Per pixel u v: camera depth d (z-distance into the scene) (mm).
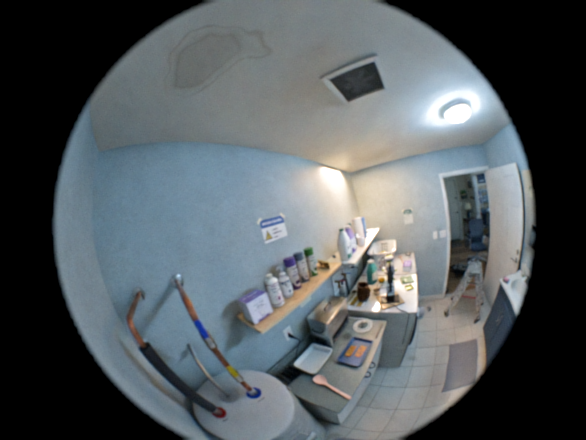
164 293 426
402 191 1860
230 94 388
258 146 904
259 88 403
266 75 341
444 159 1284
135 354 162
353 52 235
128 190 348
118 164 289
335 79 386
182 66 163
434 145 1149
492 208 751
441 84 223
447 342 714
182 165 556
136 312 293
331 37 177
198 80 255
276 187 1020
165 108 292
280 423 163
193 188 600
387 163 1912
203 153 643
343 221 1794
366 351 717
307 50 242
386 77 339
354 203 2246
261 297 624
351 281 1788
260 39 172
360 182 2266
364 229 1786
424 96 386
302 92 473
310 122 738
